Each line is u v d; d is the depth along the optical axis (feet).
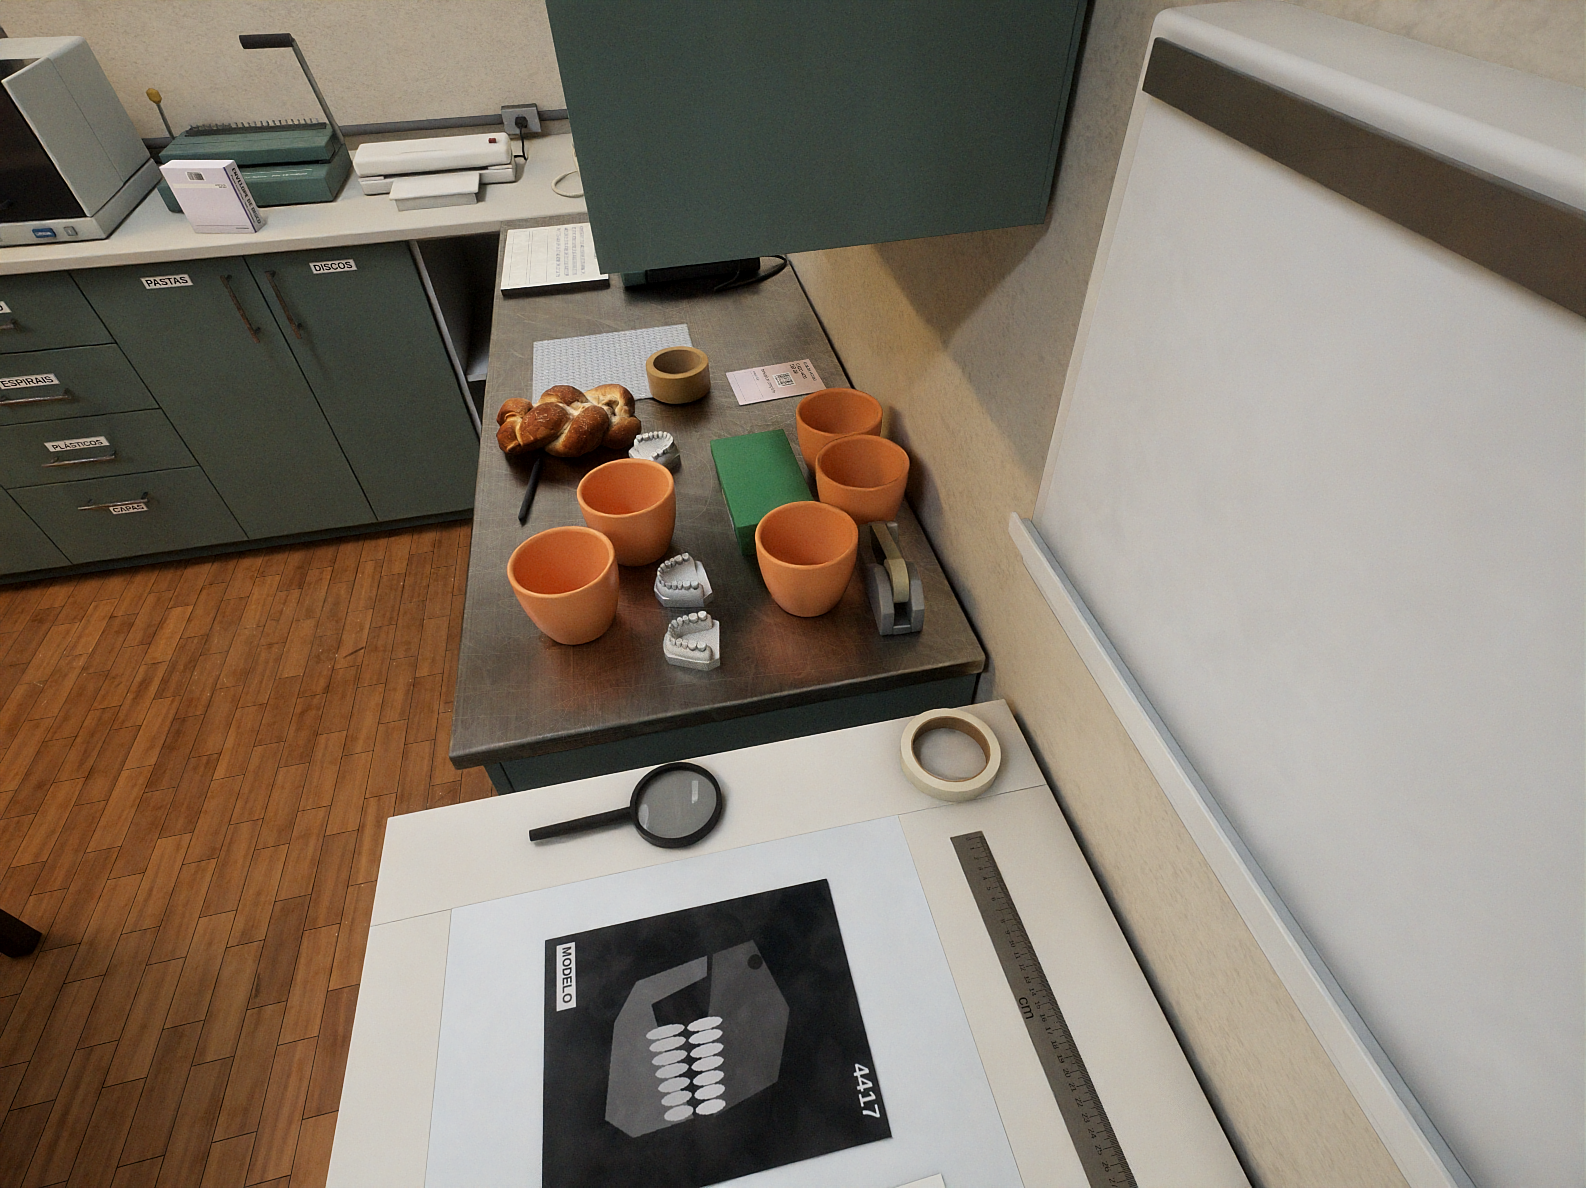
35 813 6.123
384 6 6.862
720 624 3.231
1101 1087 2.078
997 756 2.694
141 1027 5.055
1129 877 2.346
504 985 2.288
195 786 6.239
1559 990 0.944
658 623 3.244
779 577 3.047
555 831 2.568
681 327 4.965
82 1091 4.828
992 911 2.392
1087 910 2.392
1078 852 2.518
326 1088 4.783
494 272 8.369
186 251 6.014
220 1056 4.924
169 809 6.107
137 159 6.647
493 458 4.066
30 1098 4.816
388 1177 1.990
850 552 3.030
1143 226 1.436
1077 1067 2.107
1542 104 0.922
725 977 2.280
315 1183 4.471
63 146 5.803
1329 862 1.252
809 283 5.240
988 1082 2.092
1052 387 2.308
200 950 5.368
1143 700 1.670
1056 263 2.179
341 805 6.082
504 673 3.083
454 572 7.837
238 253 6.086
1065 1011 2.203
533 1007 2.245
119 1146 4.630
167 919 5.521
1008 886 2.447
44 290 6.080
